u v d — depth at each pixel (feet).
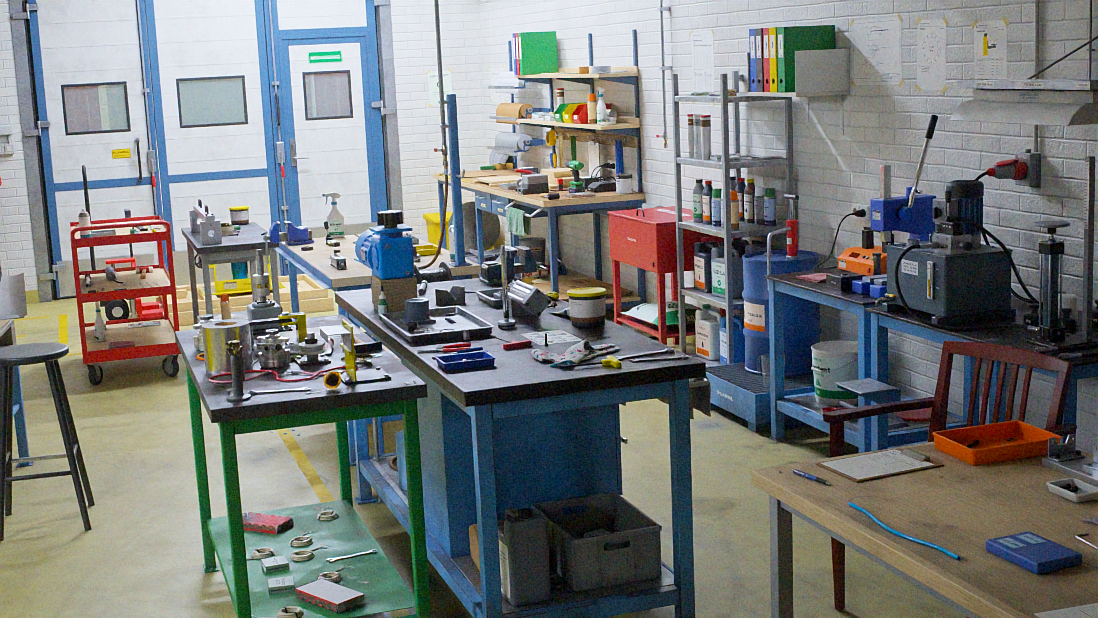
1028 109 15.355
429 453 15.742
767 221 24.336
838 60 22.087
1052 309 15.532
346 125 40.438
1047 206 17.967
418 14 40.622
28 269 38.150
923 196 19.077
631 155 31.170
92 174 38.348
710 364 25.196
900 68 20.826
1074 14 17.102
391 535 17.989
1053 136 17.715
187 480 20.825
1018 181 18.211
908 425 19.567
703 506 18.572
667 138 28.896
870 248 21.236
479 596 14.141
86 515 18.669
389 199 41.418
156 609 15.804
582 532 15.466
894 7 20.813
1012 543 8.537
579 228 34.855
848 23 22.078
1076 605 7.730
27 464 22.000
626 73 30.082
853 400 20.763
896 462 10.515
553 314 16.626
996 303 17.062
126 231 28.455
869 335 18.776
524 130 38.242
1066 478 9.767
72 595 16.335
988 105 16.075
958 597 8.112
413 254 17.218
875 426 18.388
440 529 15.605
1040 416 18.521
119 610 15.816
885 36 21.117
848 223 22.700
